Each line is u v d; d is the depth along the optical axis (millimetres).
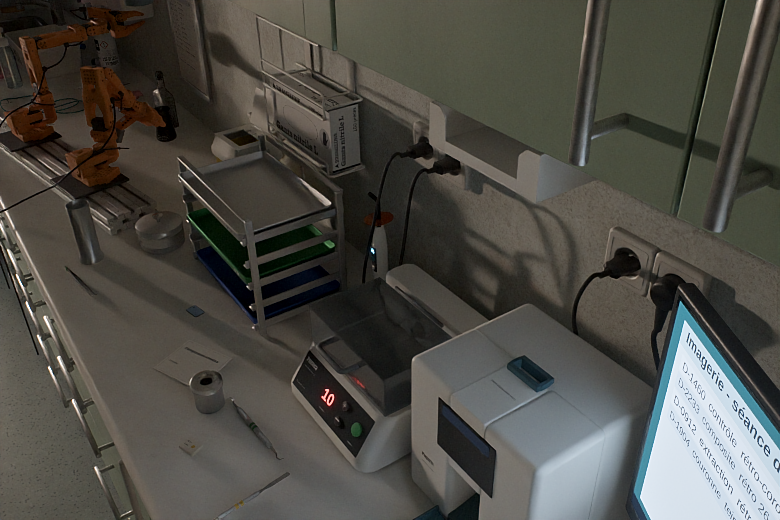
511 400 853
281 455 1097
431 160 1211
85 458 2247
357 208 1513
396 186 1353
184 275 1503
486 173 937
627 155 453
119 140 1901
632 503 858
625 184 462
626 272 902
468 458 875
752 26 320
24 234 1652
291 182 1416
